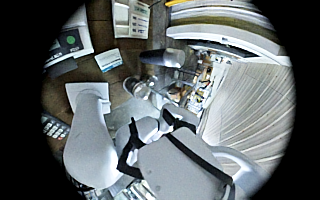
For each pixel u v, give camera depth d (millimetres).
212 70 3894
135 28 171
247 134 605
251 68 919
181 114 228
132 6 90
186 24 722
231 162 573
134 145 70
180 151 63
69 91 85
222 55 1506
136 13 122
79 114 73
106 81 215
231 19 305
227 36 472
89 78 147
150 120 222
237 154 64
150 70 407
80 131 50
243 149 515
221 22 421
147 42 277
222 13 317
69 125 98
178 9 581
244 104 996
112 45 162
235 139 835
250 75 944
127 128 137
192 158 52
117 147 116
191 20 634
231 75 2425
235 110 1319
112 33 133
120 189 313
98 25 77
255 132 455
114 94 274
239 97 1300
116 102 301
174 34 942
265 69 448
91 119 87
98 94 187
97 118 105
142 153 56
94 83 163
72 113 111
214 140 1633
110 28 115
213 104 4081
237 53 1007
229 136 1073
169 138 80
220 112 2347
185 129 100
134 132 82
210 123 2905
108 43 145
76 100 112
